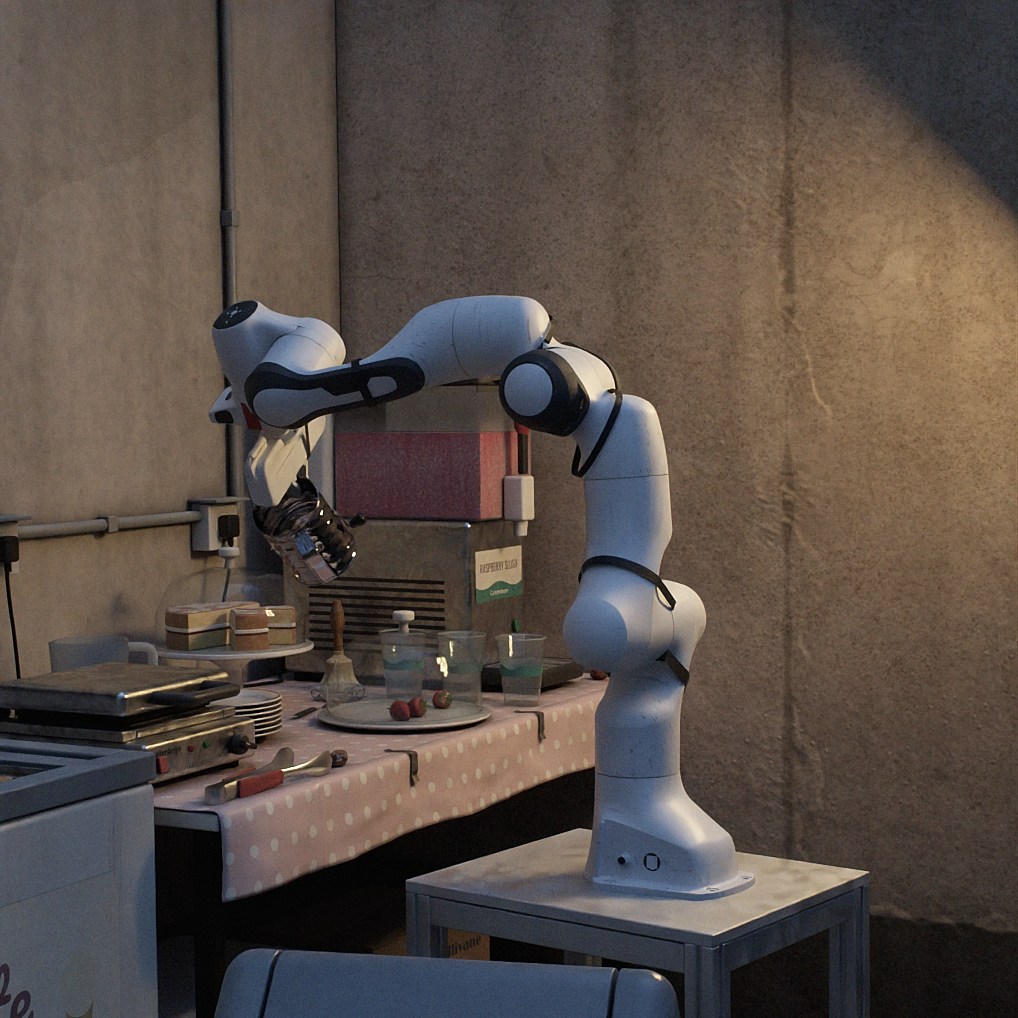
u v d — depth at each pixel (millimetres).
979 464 3408
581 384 2593
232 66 3619
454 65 3830
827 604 3549
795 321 3544
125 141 3399
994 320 3381
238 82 3675
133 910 2471
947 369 3423
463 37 3818
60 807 2357
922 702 3480
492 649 3576
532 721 3250
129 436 3424
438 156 3859
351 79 3939
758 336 3578
